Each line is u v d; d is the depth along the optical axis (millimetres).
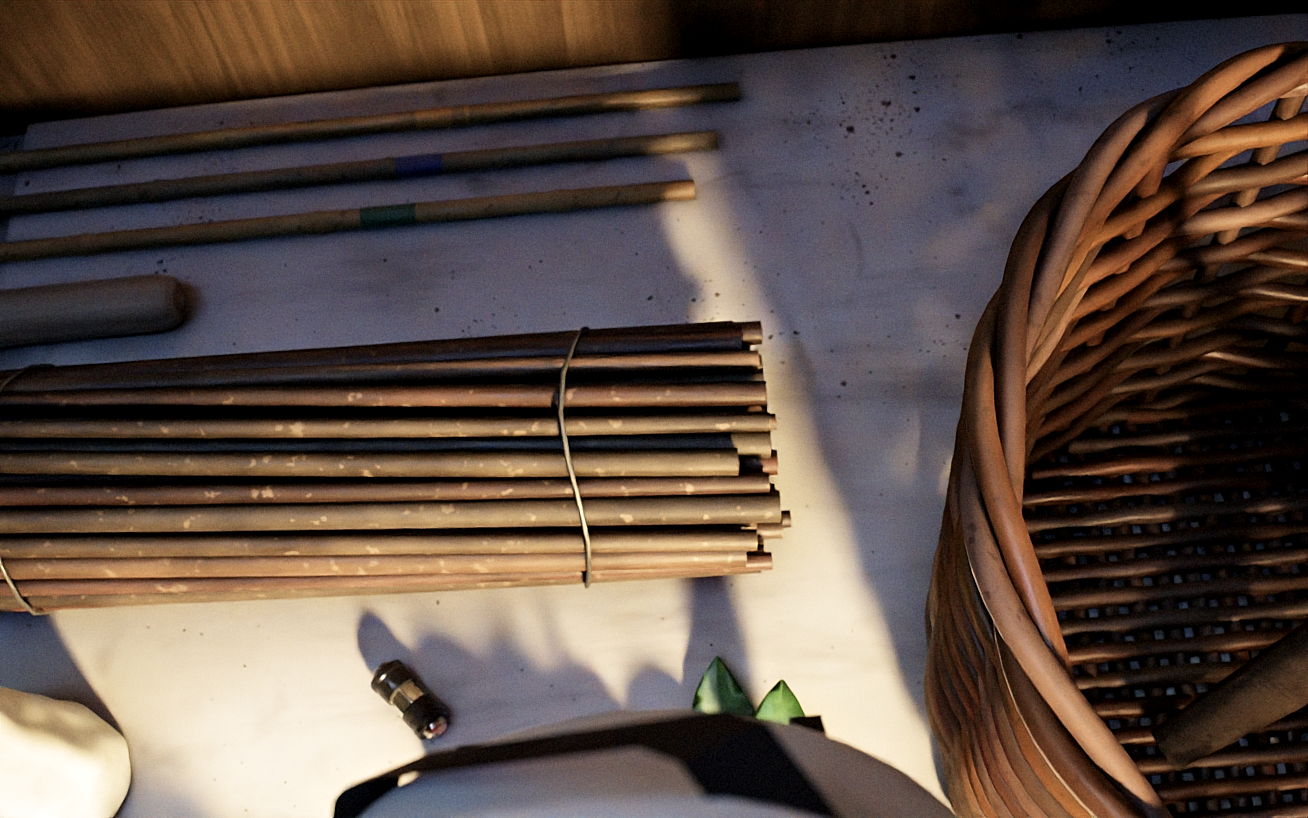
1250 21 609
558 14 591
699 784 84
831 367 549
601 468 438
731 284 569
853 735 487
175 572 460
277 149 615
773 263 572
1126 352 472
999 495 305
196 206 605
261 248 593
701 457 436
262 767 497
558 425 442
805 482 529
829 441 536
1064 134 589
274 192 605
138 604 484
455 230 590
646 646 506
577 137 606
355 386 456
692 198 584
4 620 528
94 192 602
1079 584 497
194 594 482
